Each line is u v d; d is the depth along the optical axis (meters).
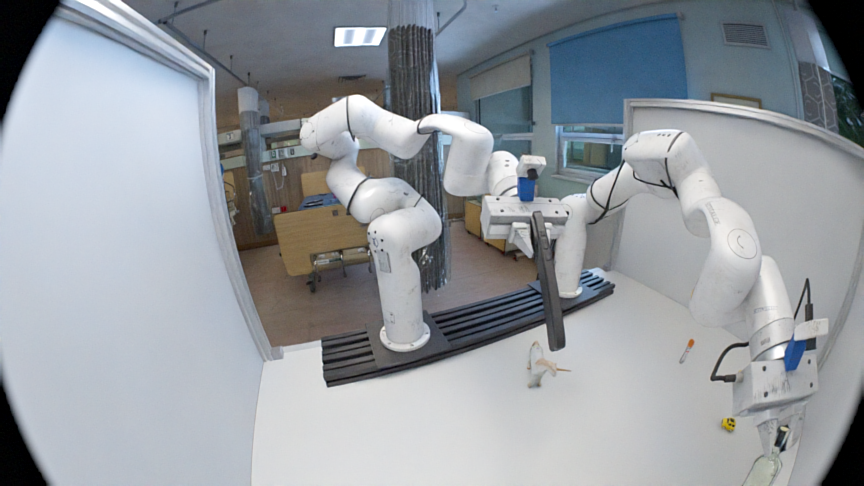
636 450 0.333
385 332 0.661
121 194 0.173
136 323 0.183
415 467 0.378
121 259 0.173
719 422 0.297
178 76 0.266
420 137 0.513
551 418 0.452
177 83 0.268
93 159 0.115
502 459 0.383
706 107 0.490
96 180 0.125
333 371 0.549
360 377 0.568
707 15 0.698
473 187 0.493
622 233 0.977
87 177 0.109
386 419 0.477
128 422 0.114
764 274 0.164
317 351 0.664
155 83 0.205
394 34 1.284
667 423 0.360
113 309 0.147
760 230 0.418
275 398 0.501
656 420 0.378
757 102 0.672
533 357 0.540
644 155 0.394
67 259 0.084
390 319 0.596
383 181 0.597
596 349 0.619
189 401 0.245
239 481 0.268
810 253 0.233
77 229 0.099
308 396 0.519
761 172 0.380
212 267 0.432
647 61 1.368
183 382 0.248
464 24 2.234
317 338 1.880
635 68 1.498
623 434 0.375
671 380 0.460
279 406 0.481
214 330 0.390
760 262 0.149
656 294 0.825
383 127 0.524
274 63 2.652
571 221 0.712
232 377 0.407
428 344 0.630
